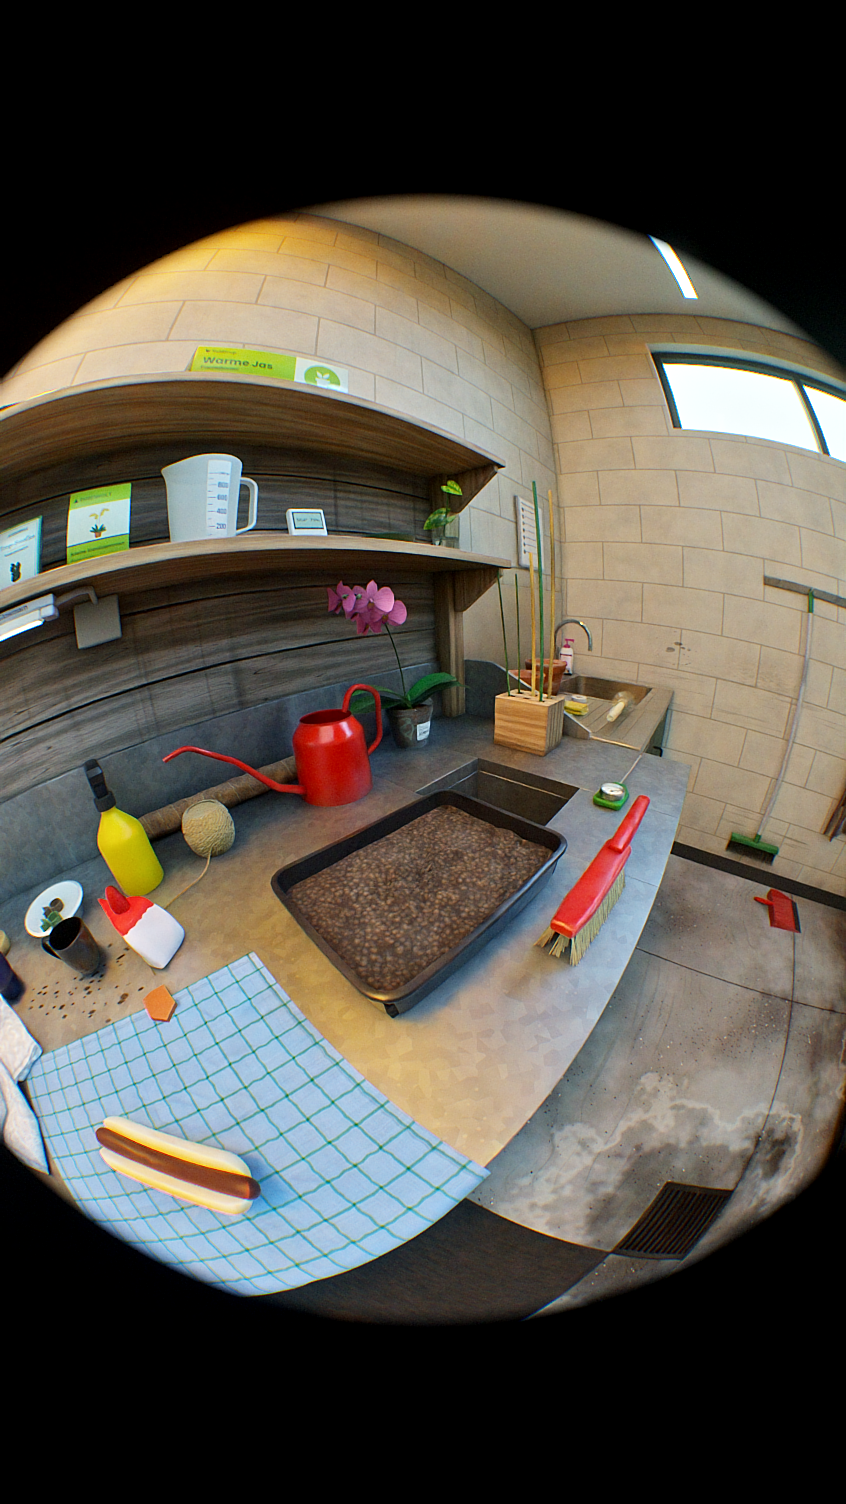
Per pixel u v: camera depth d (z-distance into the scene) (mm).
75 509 224
